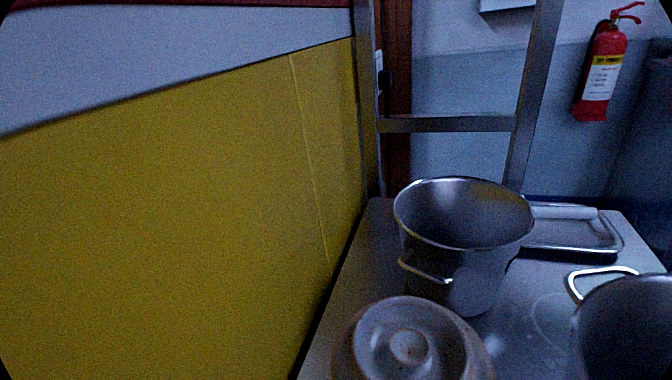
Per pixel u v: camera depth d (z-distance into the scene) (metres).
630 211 1.371
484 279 0.308
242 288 0.256
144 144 0.162
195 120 0.196
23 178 0.114
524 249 0.440
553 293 0.368
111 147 0.146
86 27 0.129
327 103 0.422
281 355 0.332
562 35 1.352
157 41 0.163
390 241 0.494
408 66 1.504
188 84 0.189
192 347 0.204
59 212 0.127
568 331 0.324
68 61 0.124
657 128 1.220
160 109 0.171
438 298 0.344
